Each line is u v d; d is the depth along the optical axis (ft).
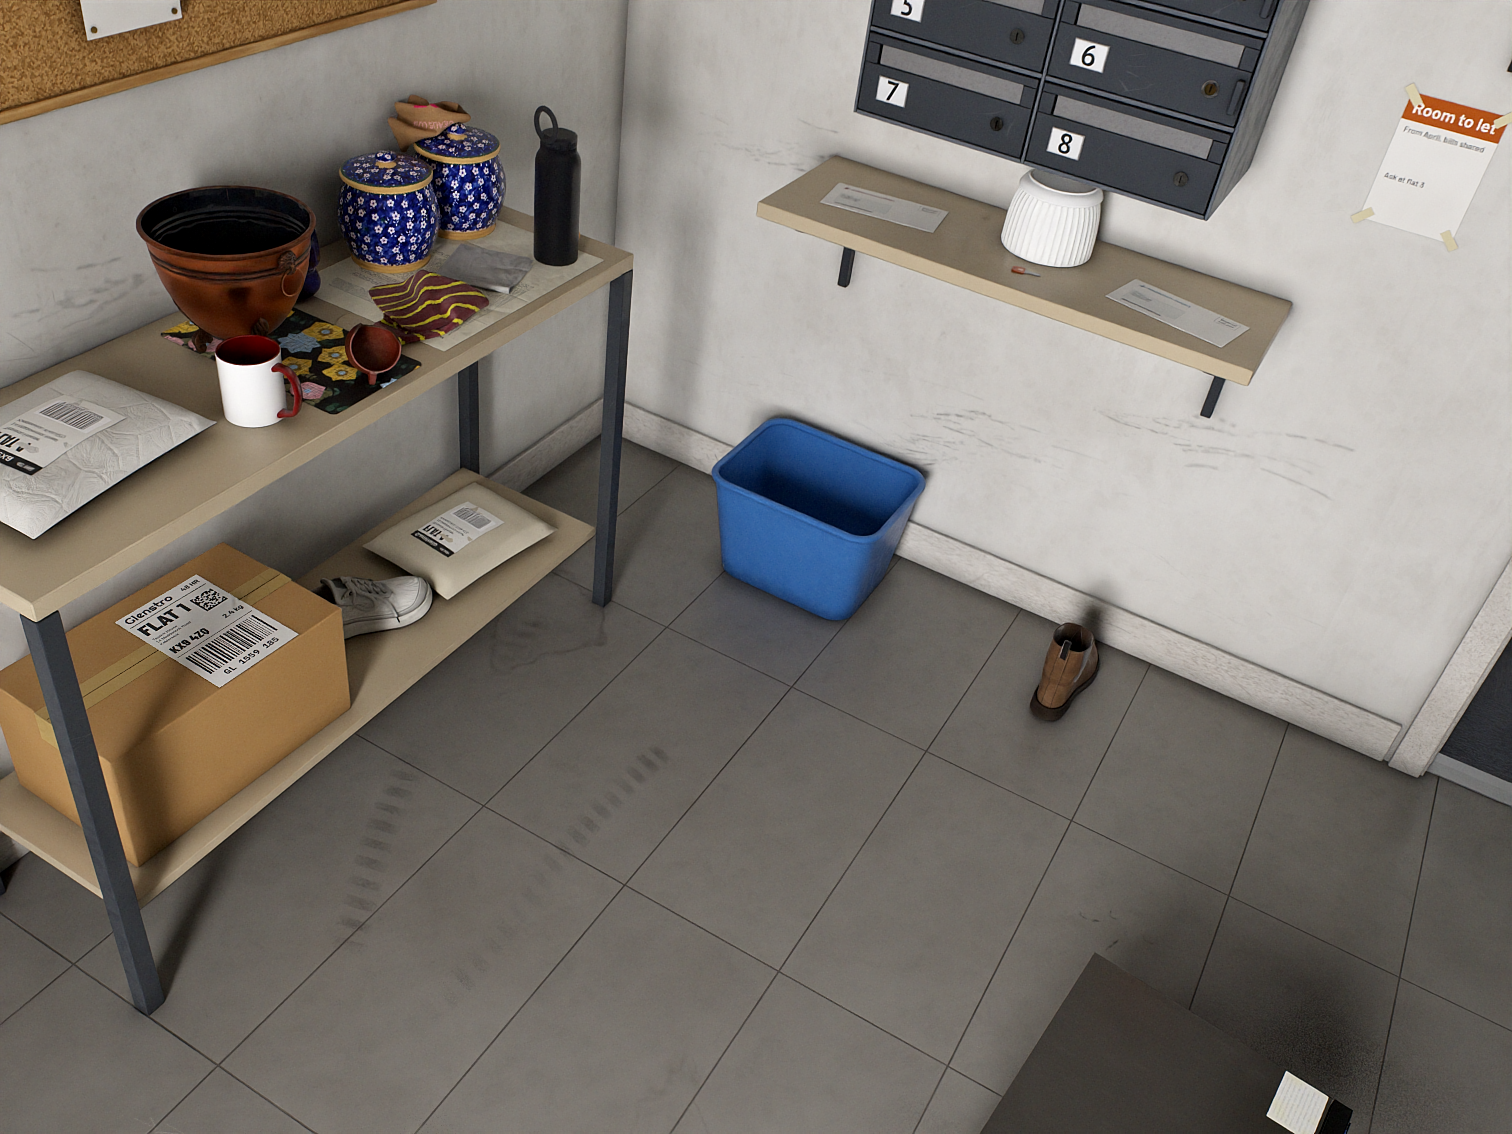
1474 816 8.547
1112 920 7.541
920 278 8.813
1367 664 8.588
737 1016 6.775
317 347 6.392
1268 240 7.582
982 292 7.479
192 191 6.057
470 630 7.861
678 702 8.514
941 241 7.768
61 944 6.646
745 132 8.924
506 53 7.974
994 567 9.636
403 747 7.939
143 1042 6.292
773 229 9.193
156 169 6.107
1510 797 8.709
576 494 10.161
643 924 7.148
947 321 8.872
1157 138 6.666
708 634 9.066
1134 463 8.705
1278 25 6.225
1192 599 8.994
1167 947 7.437
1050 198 7.464
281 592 6.846
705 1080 6.477
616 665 8.717
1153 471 8.665
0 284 5.644
